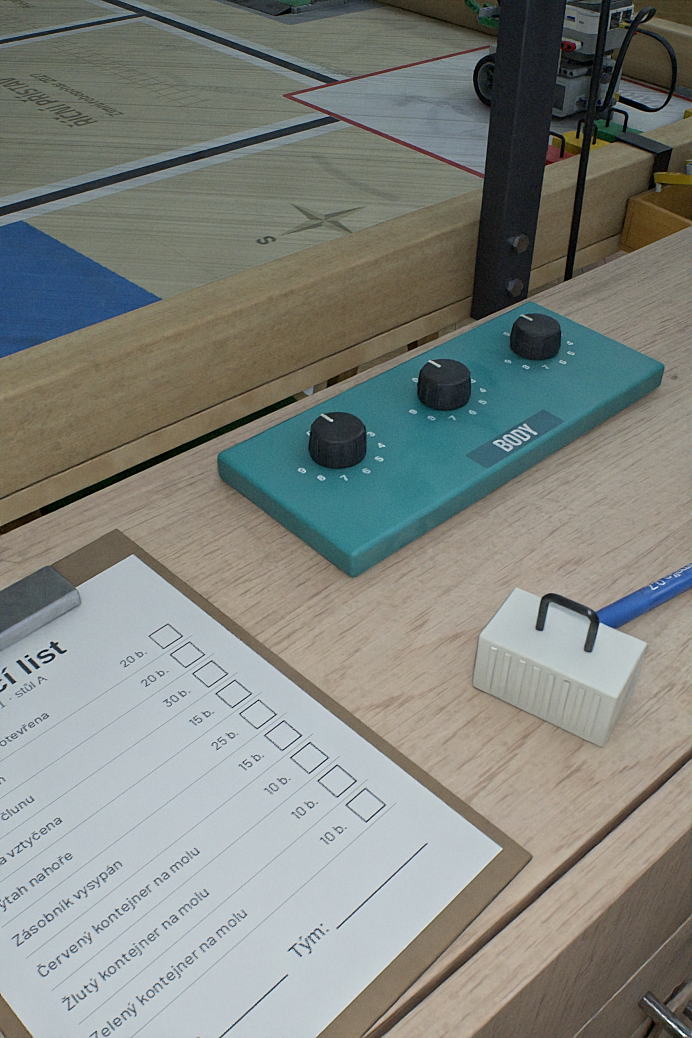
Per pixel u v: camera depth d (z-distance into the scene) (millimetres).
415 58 1259
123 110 1094
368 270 683
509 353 563
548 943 321
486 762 371
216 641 411
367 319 708
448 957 314
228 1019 294
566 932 324
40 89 1150
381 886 328
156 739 372
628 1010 492
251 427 532
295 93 1144
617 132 976
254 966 307
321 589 440
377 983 304
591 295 652
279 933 315
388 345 737
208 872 331
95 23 1377
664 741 379
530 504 487
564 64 1074
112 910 320
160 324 605
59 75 1191
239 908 322
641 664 383
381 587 441
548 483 499
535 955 317
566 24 1026
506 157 687
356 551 436
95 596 429
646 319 629
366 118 1081
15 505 586
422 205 903
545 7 631
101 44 1295
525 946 320
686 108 1131
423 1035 298
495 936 323
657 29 1163
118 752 368
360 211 891
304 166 972
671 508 486
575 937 323
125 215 879
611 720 366
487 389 535
